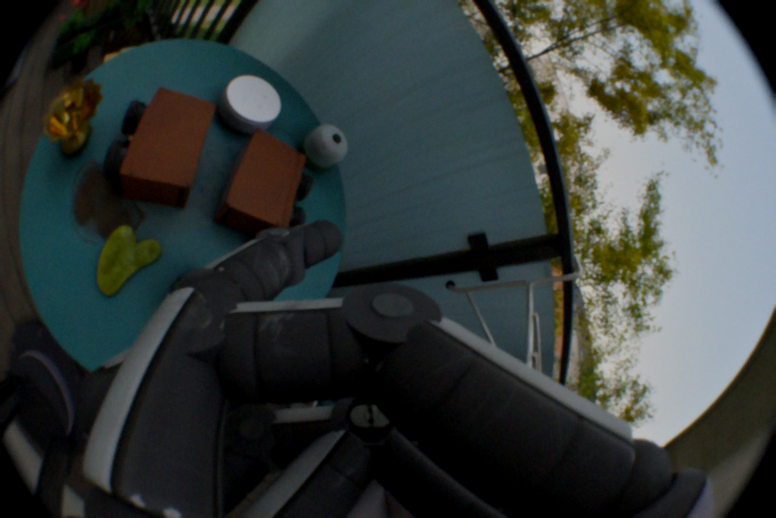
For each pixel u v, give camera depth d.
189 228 0.227
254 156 0.245
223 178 0.267
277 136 0.343
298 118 0.381
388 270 0.676
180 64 0.186
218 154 0.260
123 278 0.151
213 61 0.232
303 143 0.363
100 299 0.126
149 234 0.184
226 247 0.266
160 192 0.173
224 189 0.259
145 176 0.141
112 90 0.105
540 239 0.449
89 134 0.092
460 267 0.561
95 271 0.124
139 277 0.171
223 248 0.262
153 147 0.145
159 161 0.152
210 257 0.247
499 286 0.519
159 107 0.142
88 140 0.095
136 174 0.133
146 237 0.181
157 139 0.147
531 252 0.453
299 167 0.299
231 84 0.231
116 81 0.104
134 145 0.126
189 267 0.223
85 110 0.066
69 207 0.090
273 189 0.265
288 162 0.286
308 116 0.401
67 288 0.088
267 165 0.260
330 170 0.436
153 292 0.183
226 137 0.269
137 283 0.168
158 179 0.153
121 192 0.152
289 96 0.365
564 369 0.611
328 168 0.404
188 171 0.180
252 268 0.052
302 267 0.076
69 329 0.083
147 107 0.129
